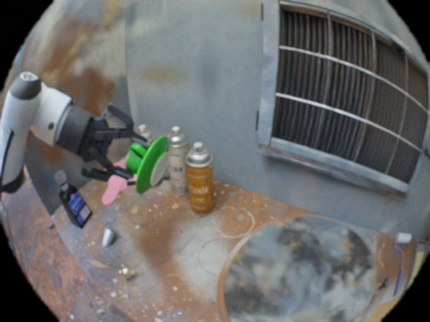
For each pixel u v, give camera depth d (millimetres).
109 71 586
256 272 329
